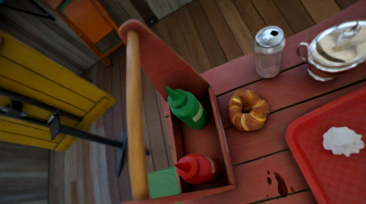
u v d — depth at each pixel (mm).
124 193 1442
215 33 1402
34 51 652
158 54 280
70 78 816
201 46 1431
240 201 382
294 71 387
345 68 291
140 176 163
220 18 1416
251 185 380
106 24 1504
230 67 463
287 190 345
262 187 369
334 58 287
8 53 626
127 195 1424
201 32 1468
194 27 1517
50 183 2004
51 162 2088
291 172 349
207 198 416
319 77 353
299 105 368
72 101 938
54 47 1730
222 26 1388
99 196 1565
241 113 398
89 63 2070
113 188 1507
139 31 228
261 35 317
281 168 360
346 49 281
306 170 318
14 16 1437
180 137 453
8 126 869
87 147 1788
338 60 285
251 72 434
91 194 1619
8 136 920
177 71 333
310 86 365
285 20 1172
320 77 352
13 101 761
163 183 799
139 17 1668
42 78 746
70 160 1892
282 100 387
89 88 926
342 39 278
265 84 412
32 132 971
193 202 428
